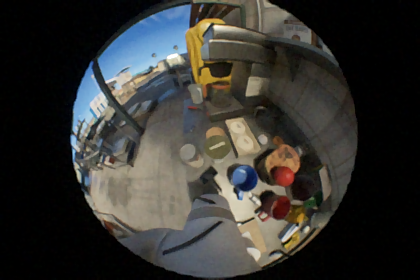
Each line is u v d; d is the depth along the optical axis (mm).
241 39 147
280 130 389
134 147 1428
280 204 166
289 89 285
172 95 2880
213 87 367
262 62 216
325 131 141
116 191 705
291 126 334
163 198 839
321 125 159
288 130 361
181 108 2142
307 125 240
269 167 202
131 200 704
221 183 268
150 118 2055
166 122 1830
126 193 763
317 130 186
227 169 298
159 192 890
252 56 197
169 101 2556
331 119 100
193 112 539
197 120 484
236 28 111
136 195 791
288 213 106
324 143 149
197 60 546
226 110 415
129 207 599
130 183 907
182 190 930
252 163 302
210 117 418
